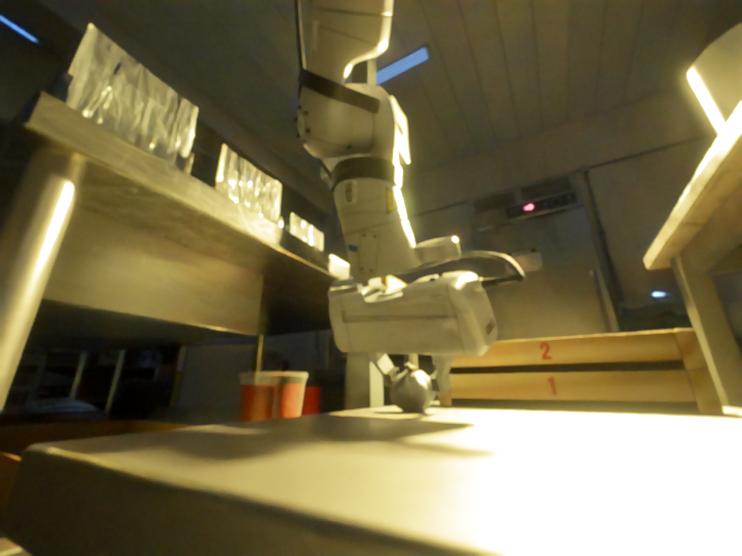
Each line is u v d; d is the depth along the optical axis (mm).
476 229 2318
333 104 295
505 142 3161
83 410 1531
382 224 322
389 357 2470
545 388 415
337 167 337
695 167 2358
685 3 2018
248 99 2693
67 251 352
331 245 3850
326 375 2622
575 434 180
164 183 346
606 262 2464
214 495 82
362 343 382
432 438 165
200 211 380
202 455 123
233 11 2063
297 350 3764
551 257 2005
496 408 410
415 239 3393
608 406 458
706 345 570
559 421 251
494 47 2279
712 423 238
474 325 281
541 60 2370
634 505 71
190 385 1815
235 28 2161
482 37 2215
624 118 2702
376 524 62
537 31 2177
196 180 381
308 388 792
